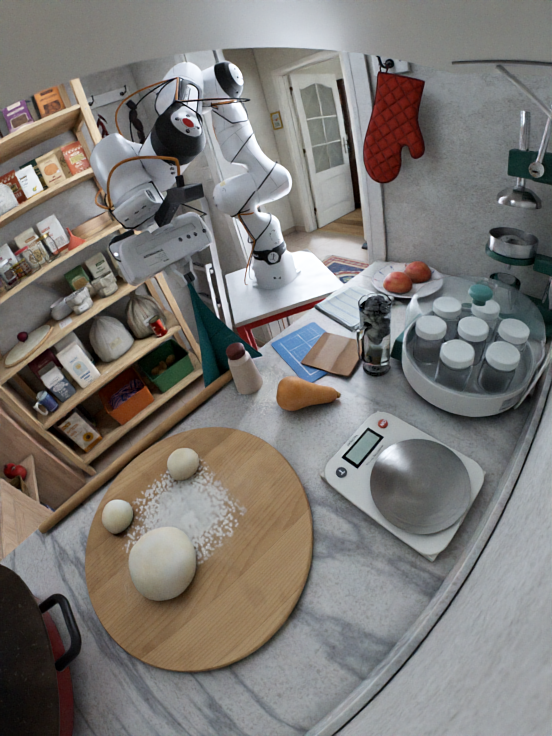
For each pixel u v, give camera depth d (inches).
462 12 3.07
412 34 4.89
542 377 17.50
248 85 103.72
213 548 15.48
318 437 20.31
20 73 2.12
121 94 46.93
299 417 21.96
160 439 23.38
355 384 23.00
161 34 3.05
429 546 12.71
